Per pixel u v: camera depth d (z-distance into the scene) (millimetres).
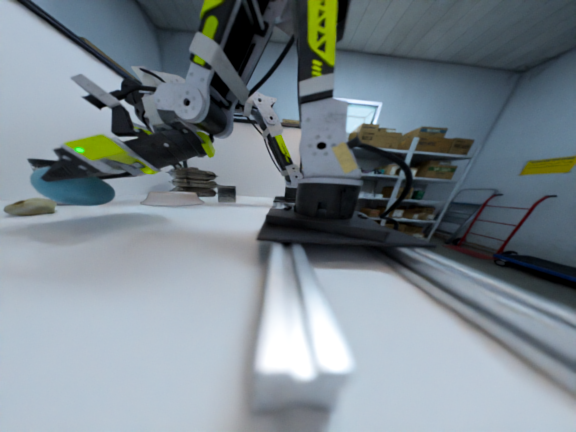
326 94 137
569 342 50
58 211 254
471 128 1943
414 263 107
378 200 2281
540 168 1555
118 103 167
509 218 1731
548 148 1520
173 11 1341
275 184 997
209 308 74
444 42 1459
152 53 1476
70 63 405
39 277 89
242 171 957
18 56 327
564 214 1402
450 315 80
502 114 1866
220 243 159
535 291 1082
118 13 1162
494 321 68
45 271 95
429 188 2235
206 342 58
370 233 127
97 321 64
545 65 1585
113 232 171
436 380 51
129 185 596
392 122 1886
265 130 436
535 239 1545
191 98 171
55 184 154
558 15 1198
